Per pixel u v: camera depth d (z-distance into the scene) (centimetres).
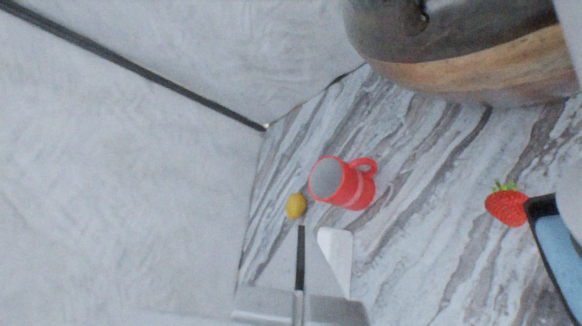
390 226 31.8
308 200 48.2
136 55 55.0
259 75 56.5
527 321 19.3
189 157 61.5
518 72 12.9
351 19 18.6
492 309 21.2
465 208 25.4
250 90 61.8
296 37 45.3
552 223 9.5
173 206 55.5
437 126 31.0
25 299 37.2
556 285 8.4
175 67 57.0
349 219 37.9
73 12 45.1
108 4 42.1
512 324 19.9
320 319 5.7
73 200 43.7
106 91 52.7
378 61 18.1
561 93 16.2
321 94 57.8
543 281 19.3
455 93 17.0
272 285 7.0
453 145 28.5
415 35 13.4
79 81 49.7
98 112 50.1
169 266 52.6
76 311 40.6
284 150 64.1
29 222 39.6
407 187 31.6
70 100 47.4
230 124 72.3
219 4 39.8
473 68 13.5
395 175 33.7
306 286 7.0
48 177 42.2
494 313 21.0
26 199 39.8
